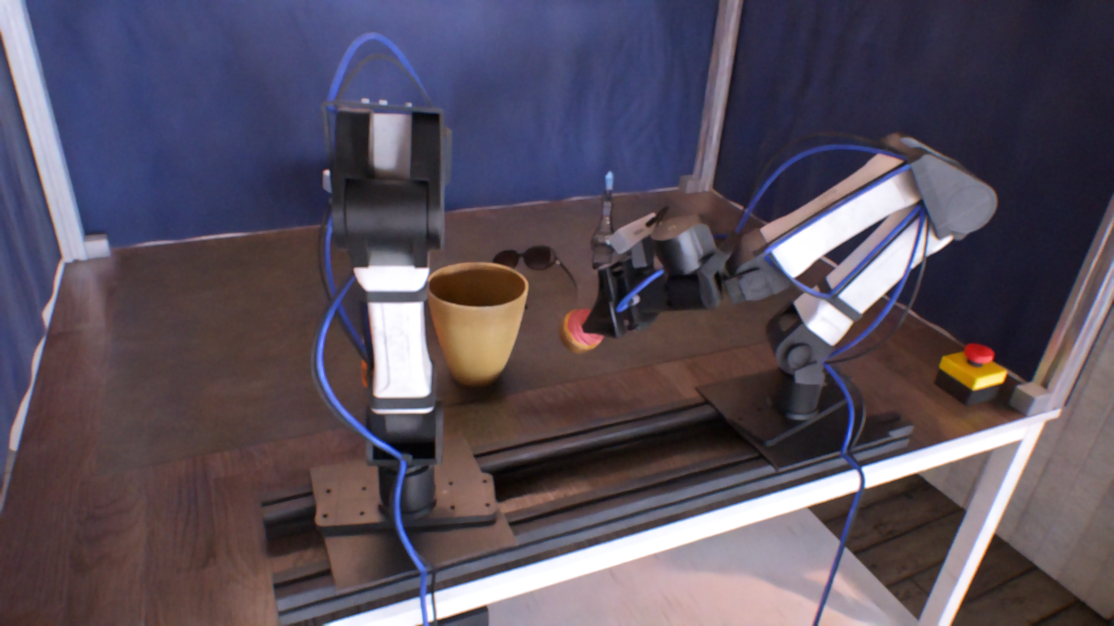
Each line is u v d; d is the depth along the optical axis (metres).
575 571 0.930
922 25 1.347
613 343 1.308
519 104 1.723
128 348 1.213
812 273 1.598
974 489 2.136
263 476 0.978
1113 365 1.744
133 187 1.490
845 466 1.058
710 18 1.813
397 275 0.681
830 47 1.556
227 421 1.068
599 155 1.867
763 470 0.988
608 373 1.226
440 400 0.842
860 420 1.075
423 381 0.780
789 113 1.699
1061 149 1.156
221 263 1.488
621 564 1.638
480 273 1.196
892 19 1.411
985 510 1.319
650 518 0.942
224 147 1.523
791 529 1.756
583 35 1.706
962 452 1.171
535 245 1.641
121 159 1.455
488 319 1.077
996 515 1.326
